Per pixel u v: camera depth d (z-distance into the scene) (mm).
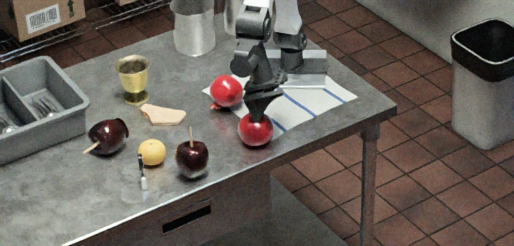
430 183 4098
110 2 4888
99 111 2991
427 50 4847
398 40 4921
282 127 2900
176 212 2731
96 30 5083
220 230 2852
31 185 2738
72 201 2682
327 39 4953
